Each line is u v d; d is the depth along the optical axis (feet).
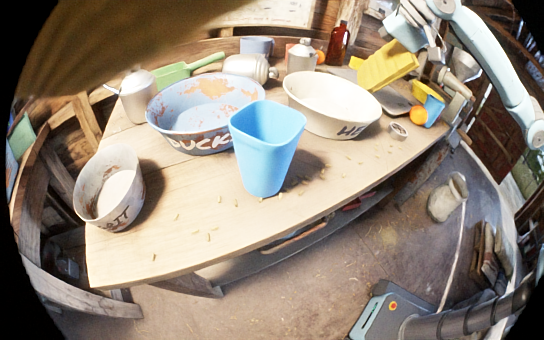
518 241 2.980
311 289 2.798
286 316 2.404
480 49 0.368
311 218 0.735
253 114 0.647
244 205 0.712
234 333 2.046
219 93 1.126
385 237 3.652
